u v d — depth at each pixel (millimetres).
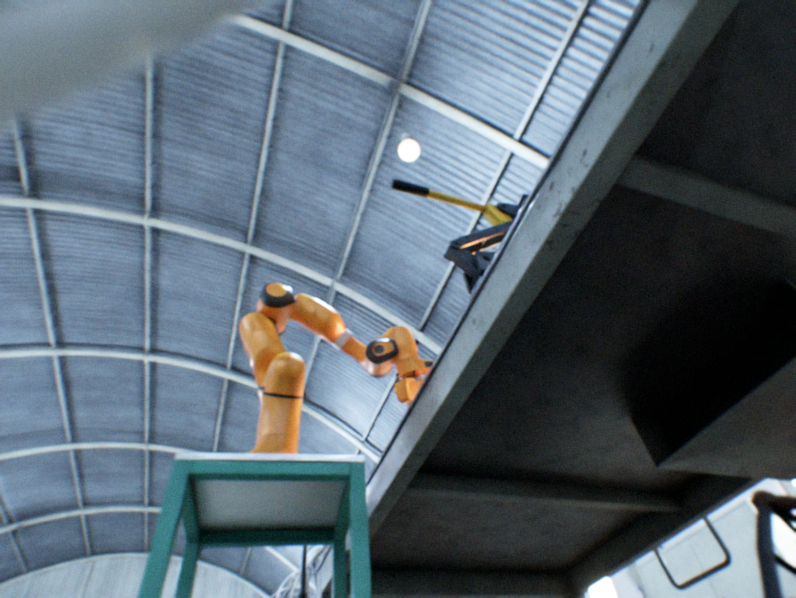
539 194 781
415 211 5151
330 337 1674
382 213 5328
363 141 4939
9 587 10428
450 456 1323
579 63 3839
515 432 1273
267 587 11791
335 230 5643
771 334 1101
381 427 7005
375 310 5825
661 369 1150
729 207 785
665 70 586
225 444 8771
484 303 896
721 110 724
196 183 5510
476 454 1329
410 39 4113
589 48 3769
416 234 5283
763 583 485
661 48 577
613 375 1147
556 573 2047
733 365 1168
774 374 966
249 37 4524
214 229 5894
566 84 3944
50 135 4933
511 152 4367
